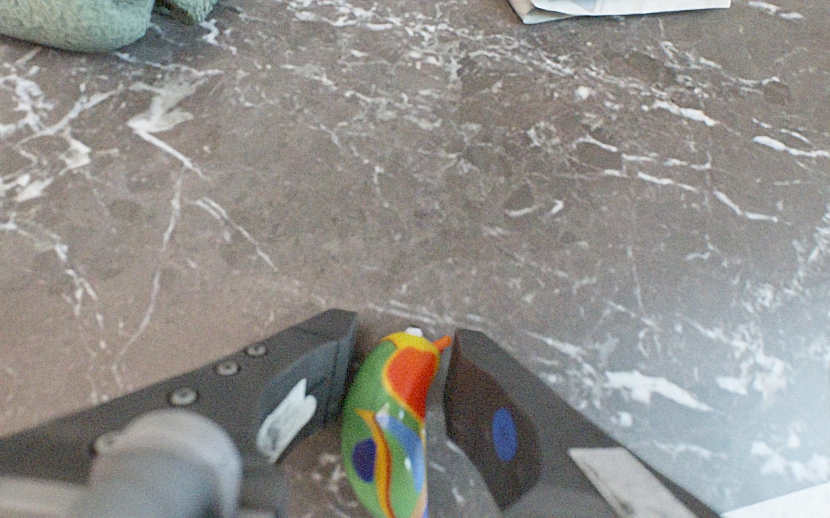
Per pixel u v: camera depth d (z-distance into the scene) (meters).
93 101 0.163
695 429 0.145
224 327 0.141
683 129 0.188
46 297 0.138
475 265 0.157
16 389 0.129
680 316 0.158
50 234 0.145
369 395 0.111
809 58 0.210
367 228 0.157
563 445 0.080
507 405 0.096
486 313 0.151
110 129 0.160
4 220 0.145
